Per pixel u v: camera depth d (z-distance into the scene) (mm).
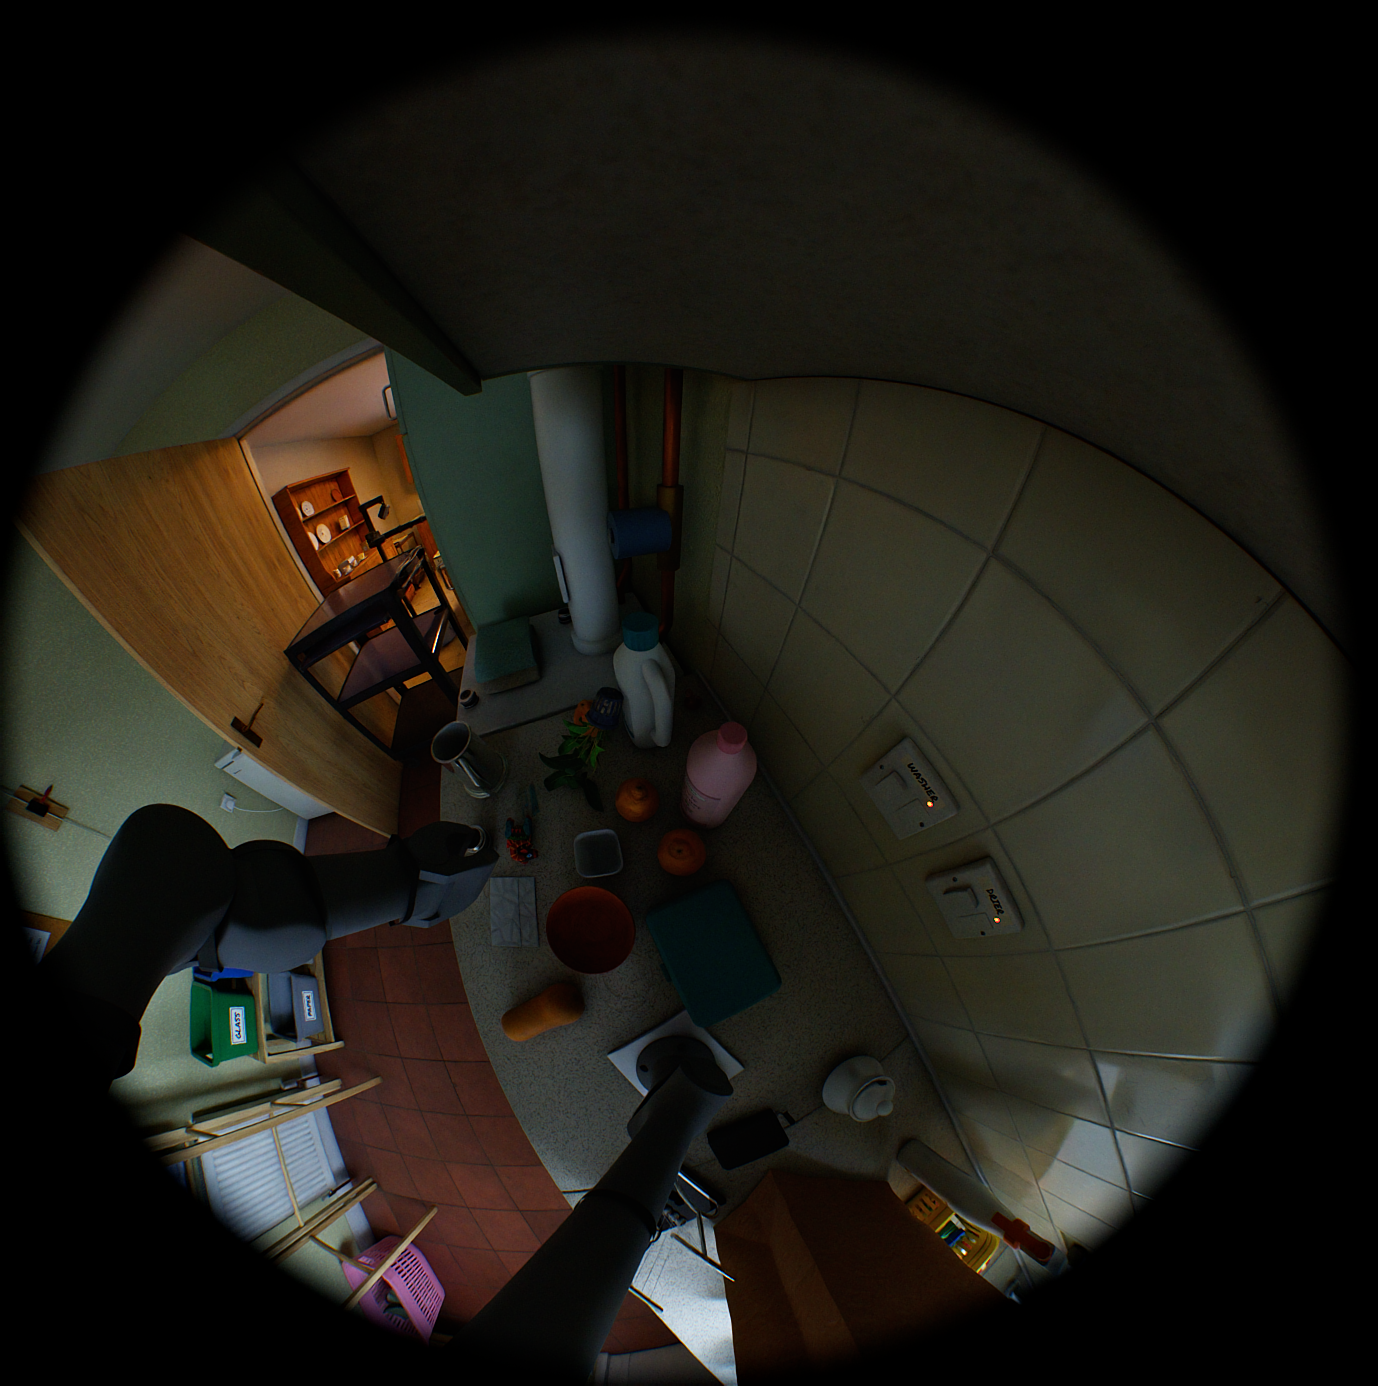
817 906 343
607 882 368
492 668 577
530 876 360
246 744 288
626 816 397
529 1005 212
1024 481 58
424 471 423
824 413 159
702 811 347
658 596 777
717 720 564
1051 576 67
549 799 445
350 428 999
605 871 376
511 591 813
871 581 204
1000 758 126
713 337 100
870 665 234
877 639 218
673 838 360
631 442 583
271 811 616
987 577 110
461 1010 591
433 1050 401
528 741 514
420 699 1433
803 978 273
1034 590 81
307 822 897
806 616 296
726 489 336
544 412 300
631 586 1035
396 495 2420
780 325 69
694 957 253
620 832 418
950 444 89
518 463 539
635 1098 152
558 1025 201
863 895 296
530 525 688
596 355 130
